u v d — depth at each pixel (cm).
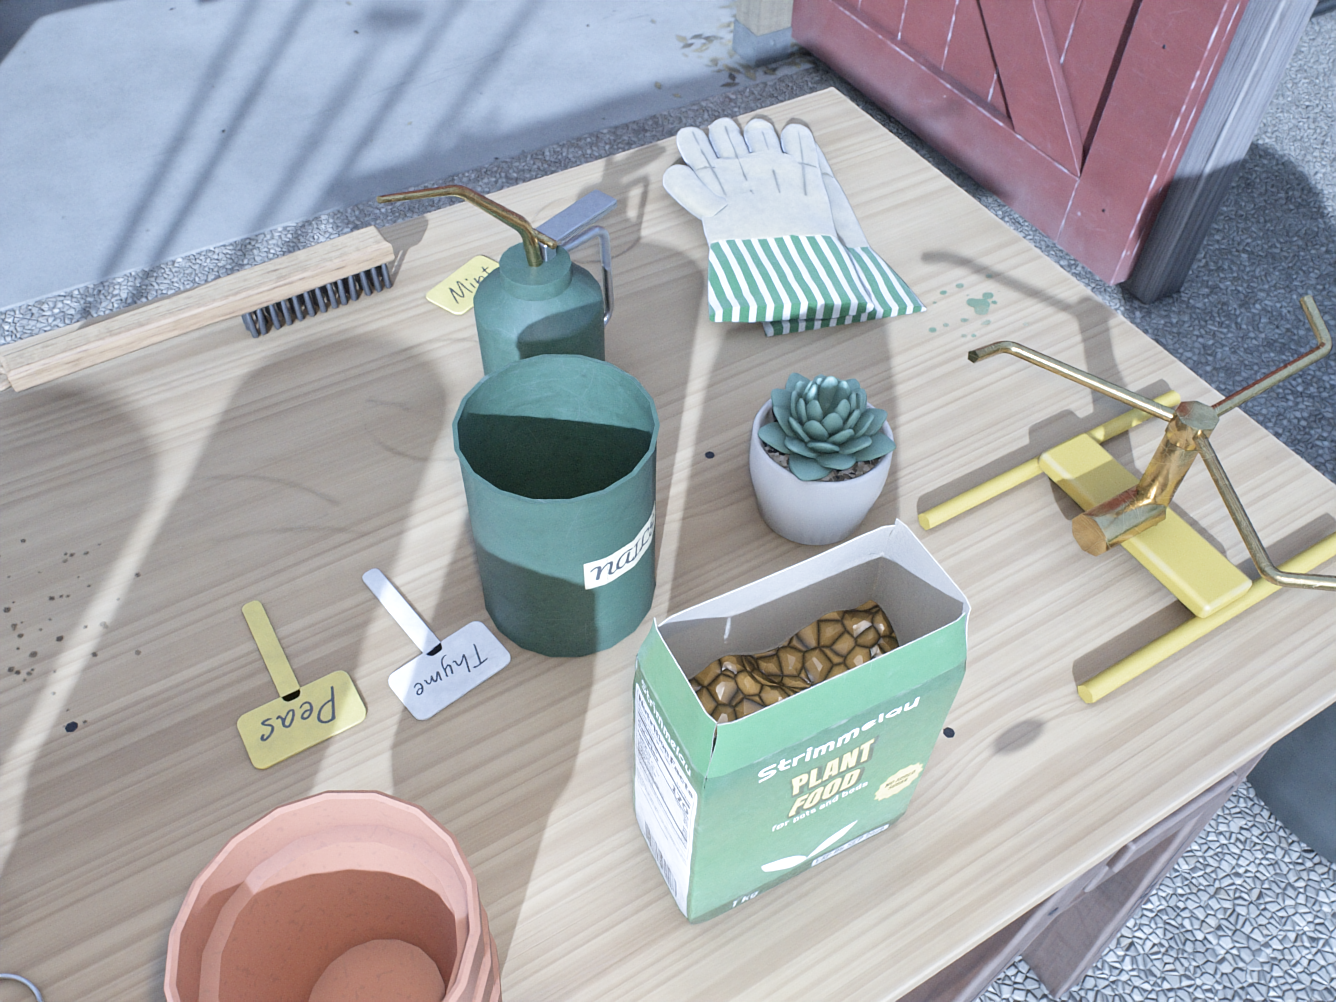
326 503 69.1
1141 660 62.0
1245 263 209.5
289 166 221.6
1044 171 202.3
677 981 51.4
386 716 59.8
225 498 69.2
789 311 79.2
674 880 51.7
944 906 54.0
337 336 79.0
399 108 236.1
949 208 90.7
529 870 54.6
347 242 79.2
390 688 60.9
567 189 91.0
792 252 82.8
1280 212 220.3
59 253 202.3
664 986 51.3
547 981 51.3
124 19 257.3
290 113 233.8
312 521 68.2
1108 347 80.3
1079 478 69.1
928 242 87.7
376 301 81.5
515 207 89.3
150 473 70.4
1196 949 127.5
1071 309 82.9
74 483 69.7
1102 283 204.6
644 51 254.0
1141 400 61.9
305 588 65.0
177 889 53.6
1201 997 124.1
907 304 81.6
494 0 267.7
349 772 57.7
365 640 62.8
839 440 62.4
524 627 60.9
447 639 62.8
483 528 56.0
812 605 48.9
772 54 250.1
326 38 254.1
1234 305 201.5
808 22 245.9
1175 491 64.4
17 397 74.3
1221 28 162.9
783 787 44.6
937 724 48.2
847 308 79.5
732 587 65.8
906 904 54.0
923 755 50.3
